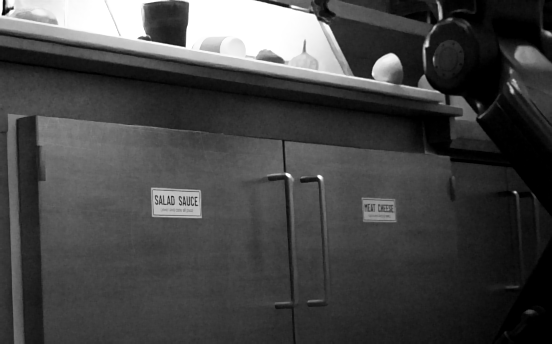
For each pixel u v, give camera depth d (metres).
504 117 2.018
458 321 2.635
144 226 1.950
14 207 1.817
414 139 2.664
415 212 2.550
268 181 2.196
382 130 2.574
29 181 1.810
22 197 1.818
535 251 3.076
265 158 2.196
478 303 2.841
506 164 3.027
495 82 2.086
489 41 2.067
